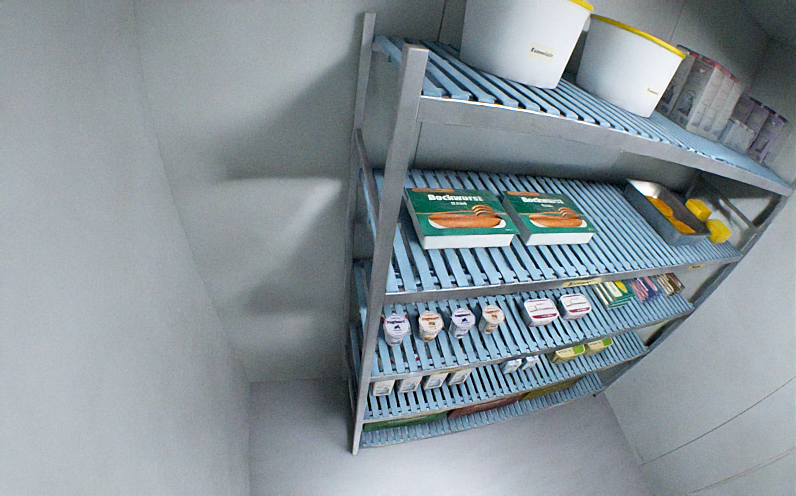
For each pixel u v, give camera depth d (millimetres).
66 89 342
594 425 1758
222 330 1287
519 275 691
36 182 305
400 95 356
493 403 1554
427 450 1581
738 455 953
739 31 736
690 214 994
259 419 1550
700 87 588
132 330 582
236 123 753
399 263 663
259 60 661
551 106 427
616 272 763
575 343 1036
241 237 1005
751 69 859
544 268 720
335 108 791
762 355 940
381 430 1486
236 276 1117
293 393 1697
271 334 1404
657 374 1535
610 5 684
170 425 684
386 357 899
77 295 405
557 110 429
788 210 838
